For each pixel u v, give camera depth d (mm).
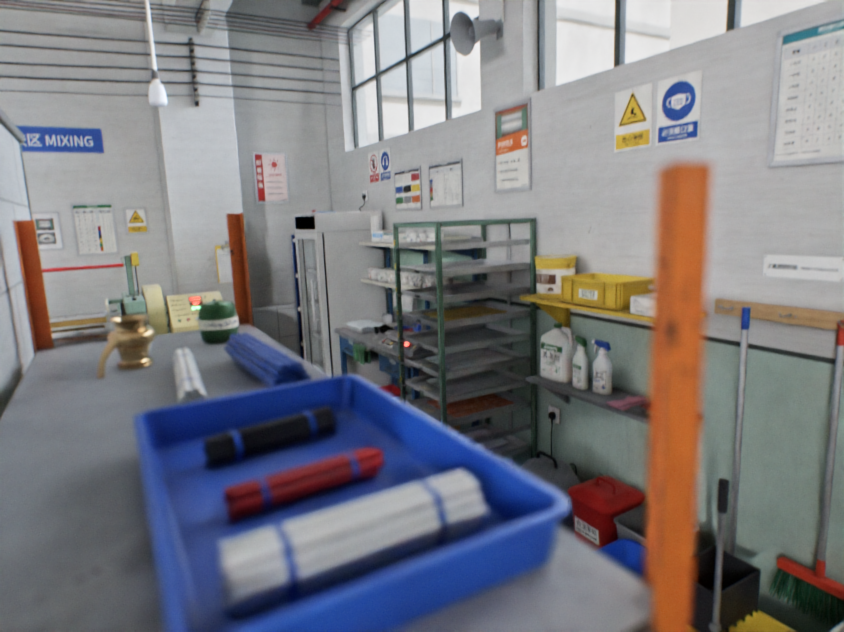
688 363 339
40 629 376
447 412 3169
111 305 4884
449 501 445
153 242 4984
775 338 2029
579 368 2706
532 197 3078
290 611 312
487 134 3361
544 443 3232
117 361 1122
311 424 664
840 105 1765
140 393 900
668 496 346
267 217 5448
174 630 300
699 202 325
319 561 388
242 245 1454
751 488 2174
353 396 766
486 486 500
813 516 1986
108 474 609
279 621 304
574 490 2621
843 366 1848
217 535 476
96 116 4652
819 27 1790
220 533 479
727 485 1680
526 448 3283
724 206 2138
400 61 4375
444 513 437
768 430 2090
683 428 345
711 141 2153
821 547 1912
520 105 3066
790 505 2051
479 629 361
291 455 632
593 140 2658
